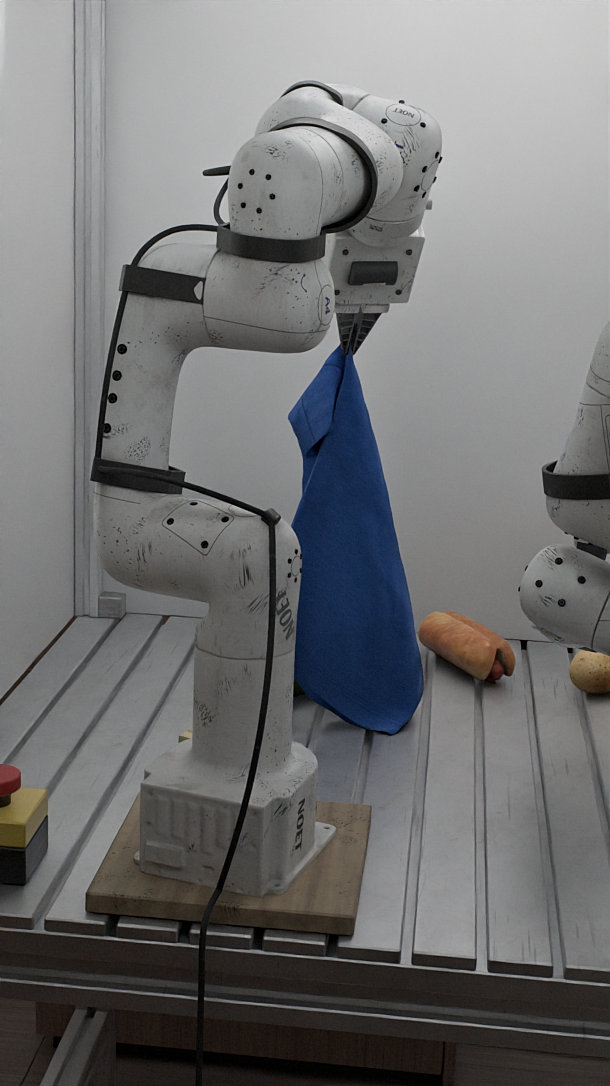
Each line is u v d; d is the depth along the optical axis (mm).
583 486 1276
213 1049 2257
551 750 1522
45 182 1658
